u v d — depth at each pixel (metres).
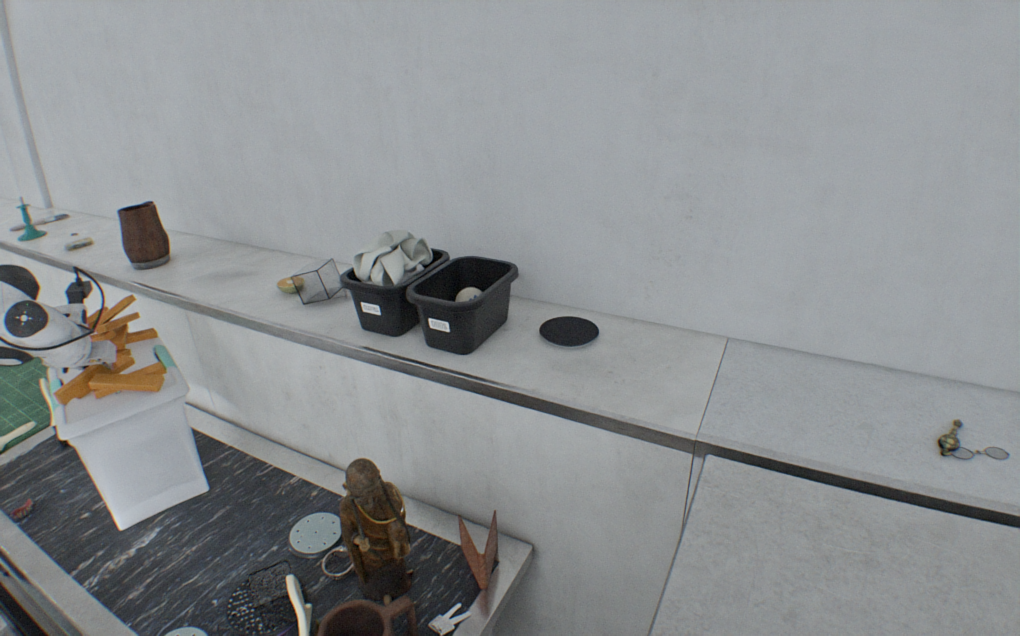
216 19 1.474
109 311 1.260
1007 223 0.866
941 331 0.978
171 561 1.110
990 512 0.712
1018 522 0.697
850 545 0.682
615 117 1.105
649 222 1.156
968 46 0.802
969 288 0.931
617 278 1.237
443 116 1.277
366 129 1.388
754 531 0.715
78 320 1.040
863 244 0.989
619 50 1.053
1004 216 0.865
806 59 0.919
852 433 0.879
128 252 1.570
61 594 1.014
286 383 1.346
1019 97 0.793
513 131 1.214
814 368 1.054
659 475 0.951
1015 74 0.784
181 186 1.821
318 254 1.639
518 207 1.280
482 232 1.351
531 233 1.291
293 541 1.155
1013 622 0.551
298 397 1.346
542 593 1.219
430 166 1.345
